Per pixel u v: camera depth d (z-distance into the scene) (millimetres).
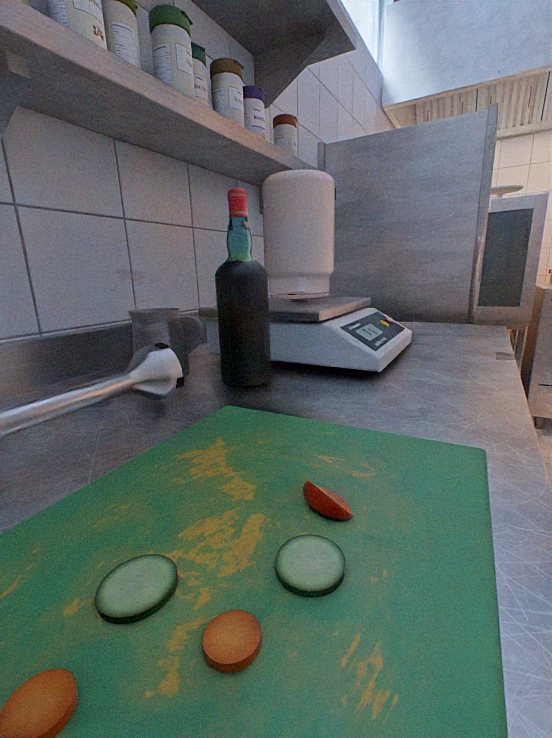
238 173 949
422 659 148
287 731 127
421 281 1304
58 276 622
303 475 285
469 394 496
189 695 138
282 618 168
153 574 190
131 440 390
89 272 670
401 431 391
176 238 847
